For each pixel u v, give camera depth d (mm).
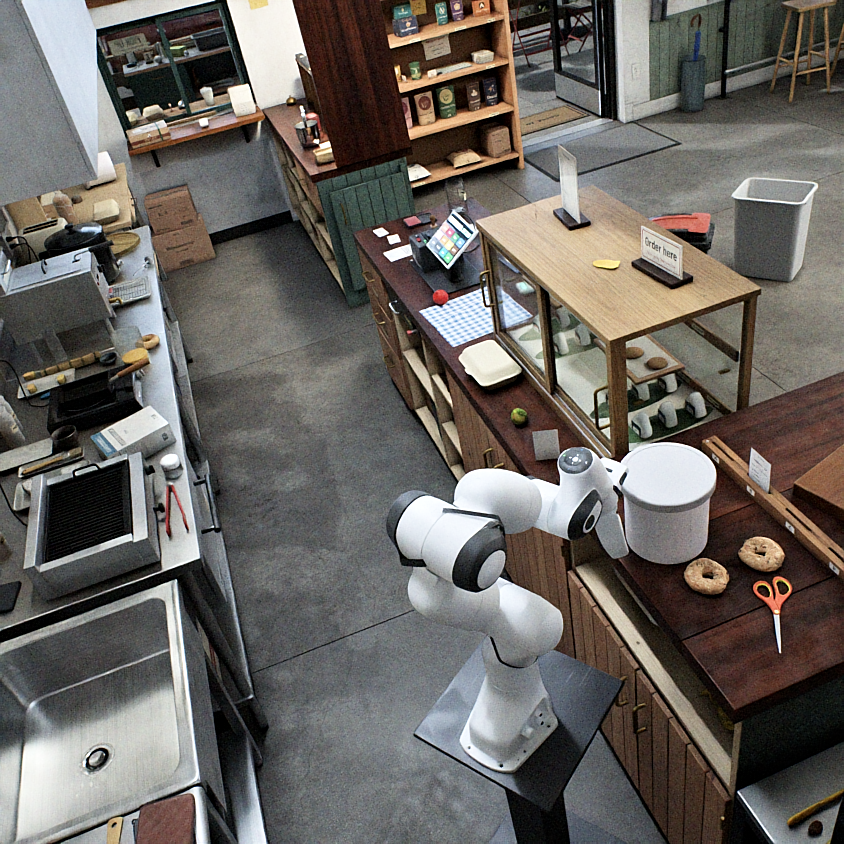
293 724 2904
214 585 2549
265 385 4753
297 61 5824
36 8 1708
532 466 2399
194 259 6327
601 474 1613
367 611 3261
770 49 7320
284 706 2970
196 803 1748
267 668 3120
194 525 2477
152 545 2317
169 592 2263
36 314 3370
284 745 2843
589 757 2620
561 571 2405
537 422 2561
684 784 1984
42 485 2521
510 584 1569
